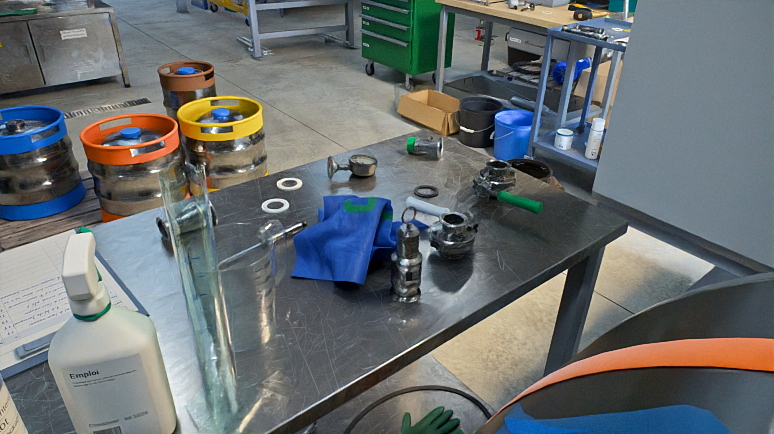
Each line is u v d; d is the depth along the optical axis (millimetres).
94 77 4323
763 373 377
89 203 2580
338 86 4636
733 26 874
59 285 864
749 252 963
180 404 677
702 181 987
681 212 1034
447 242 925
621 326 651
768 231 928
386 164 1279
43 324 788
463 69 5168
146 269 911
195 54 5383
